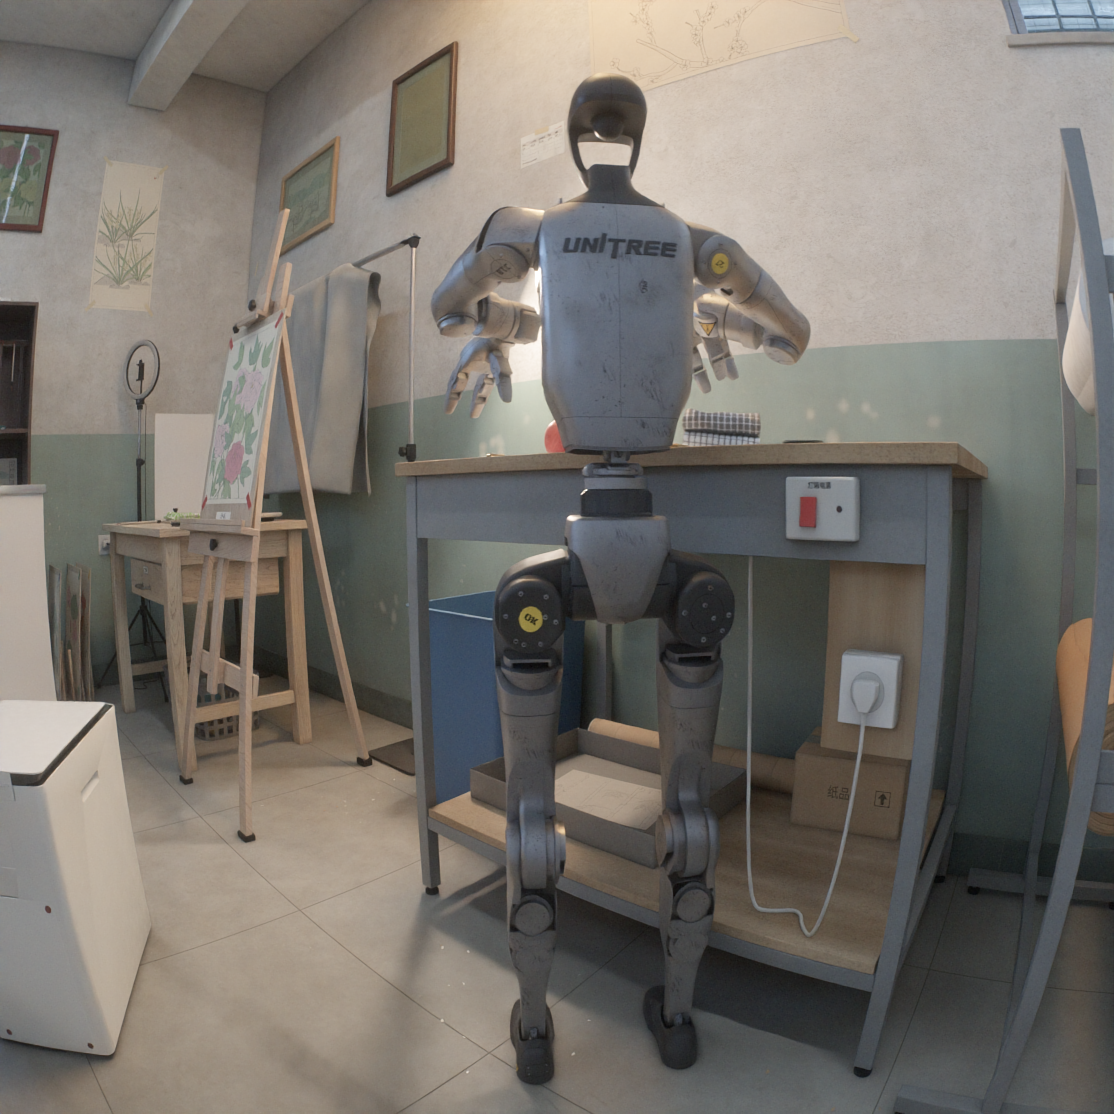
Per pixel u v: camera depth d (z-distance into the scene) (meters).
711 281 0.894
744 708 1.731
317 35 2.955
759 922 0.979
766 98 1.571
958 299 1.309
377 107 2.675
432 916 1.383
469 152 2.304
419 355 2.512
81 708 1.048
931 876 1.046
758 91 1.583
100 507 2.914
